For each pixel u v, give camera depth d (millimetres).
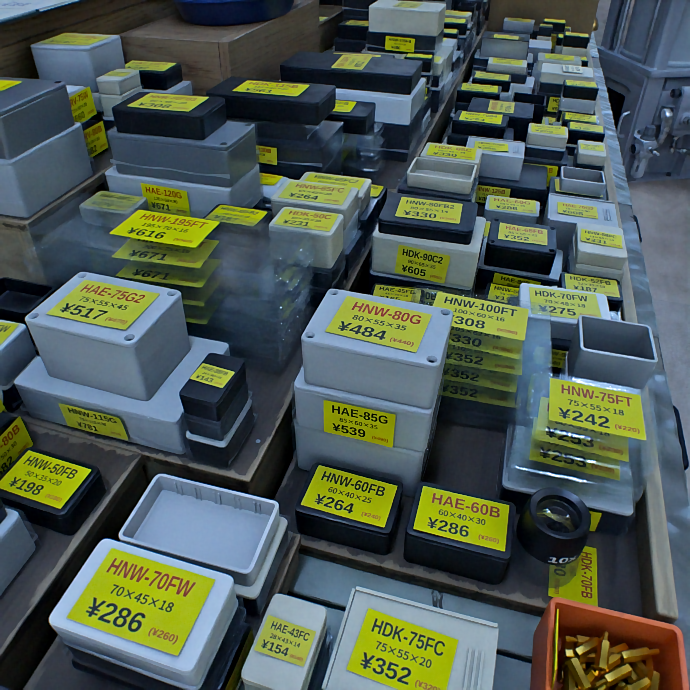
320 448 387
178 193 483
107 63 545
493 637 282
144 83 599
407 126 683
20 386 358
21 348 375
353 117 619
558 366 466
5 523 281
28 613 277
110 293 355
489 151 707
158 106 462
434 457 417
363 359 332
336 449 383
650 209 2440
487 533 335
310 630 271
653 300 1916
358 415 354
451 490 359
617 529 363
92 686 279
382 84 673
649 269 2066
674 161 2712
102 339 323
